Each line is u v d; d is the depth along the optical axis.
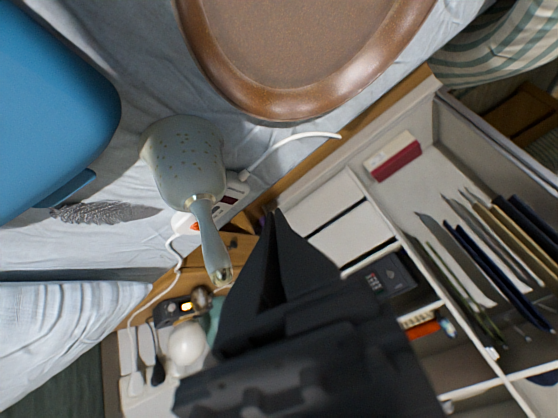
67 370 0.577
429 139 1.624
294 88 0.230
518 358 0.966
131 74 0.171
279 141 0.285
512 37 0.250
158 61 0.172
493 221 1.114
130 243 0.339
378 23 0.212
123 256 0.359
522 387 1.228
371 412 0.069
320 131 0.311
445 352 1.387
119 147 0.213
